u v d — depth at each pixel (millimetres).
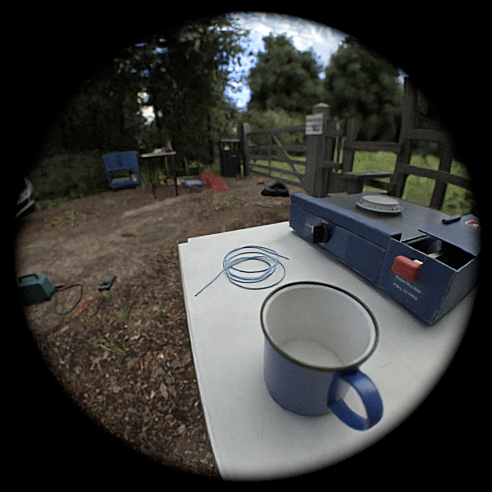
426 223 327
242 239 465
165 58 4258
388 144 1931
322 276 329
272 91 12270
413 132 1651
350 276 325
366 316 152
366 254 290
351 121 2334
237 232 502
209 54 4612
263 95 13135
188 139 7292
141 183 5641
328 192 3043
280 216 2709
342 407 136
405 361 187
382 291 288
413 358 188
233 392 175
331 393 132
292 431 144
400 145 1812
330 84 14877
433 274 201
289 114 12961
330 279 321
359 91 13196
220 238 474
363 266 299
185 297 295
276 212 2870
